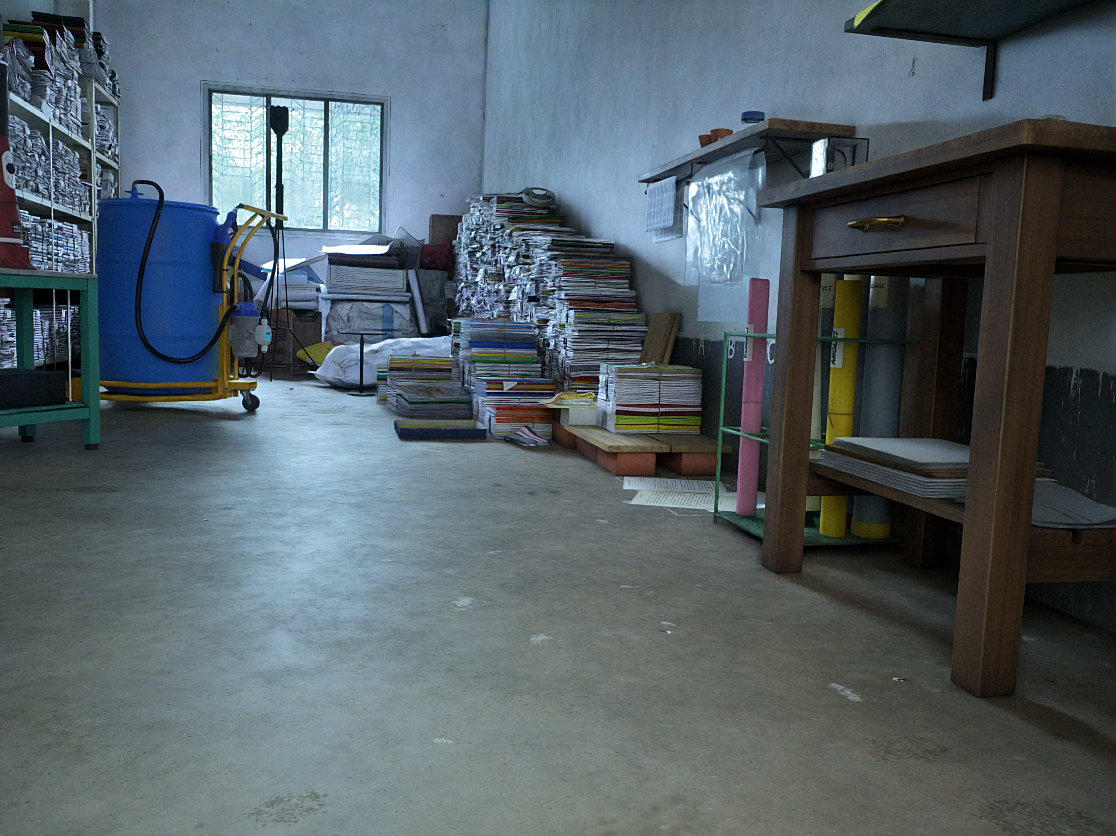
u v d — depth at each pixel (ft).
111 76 23.706
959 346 6.098
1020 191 3.856
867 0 7.488
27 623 4.574
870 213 5.015
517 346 13.912
